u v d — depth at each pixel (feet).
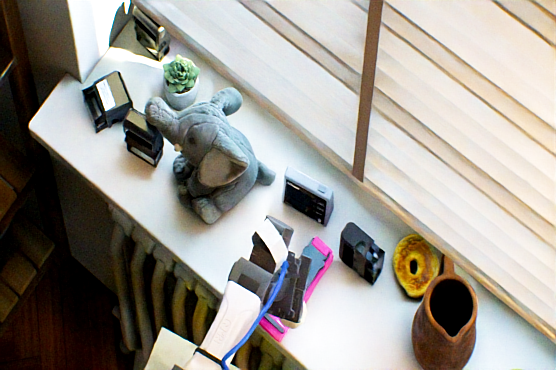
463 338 8.197
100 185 9.171
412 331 8.509
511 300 6.902
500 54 5.705
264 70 7.175
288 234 7.798
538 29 5.401
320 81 6.835
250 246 9.004
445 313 8.708
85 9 9.068
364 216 9.106
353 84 6.632
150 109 8.392
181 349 8.734
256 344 9.320
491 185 6.414
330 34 6.578
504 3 5.448
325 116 7.066
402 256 8.894
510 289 6.843
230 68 7.434
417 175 6.787
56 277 11.908
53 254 11.614
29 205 11.914
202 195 8.988
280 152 9.294
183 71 9.242
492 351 8.728
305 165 9.256
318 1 6.491
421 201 6.881
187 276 9.452
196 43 7.496
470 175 6.438
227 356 7.192
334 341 8.741
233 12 6.994
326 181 9.209
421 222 7.072
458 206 6.720
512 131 6.060
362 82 6.524
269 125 9.378
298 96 7.113
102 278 11.813
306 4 6.487
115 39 9.648
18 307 11.435
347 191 9.180
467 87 5.993
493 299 8.875
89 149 9.281
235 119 9.393
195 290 9.468
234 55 7.373
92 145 9.294
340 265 8.958
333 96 6.804
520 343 8.753
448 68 5.998
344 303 8.849
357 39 6.408
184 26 7.450
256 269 7.598
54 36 9.317
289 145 9.317
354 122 6.902
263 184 9.192
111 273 11.561
